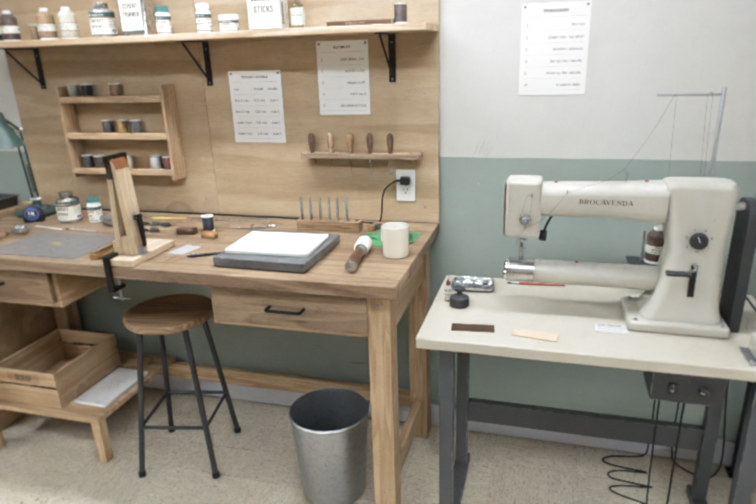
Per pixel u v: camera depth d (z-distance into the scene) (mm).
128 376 2543
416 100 2070
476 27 1960
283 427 2522
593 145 1982
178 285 2629
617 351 1526
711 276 1560
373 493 2127
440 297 1896
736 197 1493
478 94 2027
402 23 1809
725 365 1443
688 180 1553
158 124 2372
